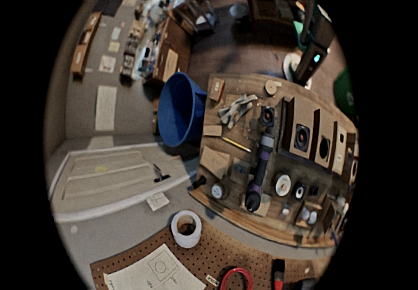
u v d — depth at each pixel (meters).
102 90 0.876
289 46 0.648
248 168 0.426
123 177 0.531
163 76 1.334
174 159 1.074
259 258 0.211
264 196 0.369
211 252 0.264
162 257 0.208
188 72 1.791
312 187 0.196
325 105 0.140
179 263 0.207
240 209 0.458
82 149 0.465
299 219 0.231
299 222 0.221
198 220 0.316
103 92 0.903
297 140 0.208
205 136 0.580
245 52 1.105
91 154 0.516
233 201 0.484
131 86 1.349
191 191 0.588
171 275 0.162
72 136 0.444
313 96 0.194
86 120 0.697
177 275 0.168
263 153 0.247
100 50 0.595
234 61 1.229
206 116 0.570
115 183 0.443
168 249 0.243
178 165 0.964
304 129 0.187
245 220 0.410
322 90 0.395
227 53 1.280
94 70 0.629
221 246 0.288
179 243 0.254
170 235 0.299
